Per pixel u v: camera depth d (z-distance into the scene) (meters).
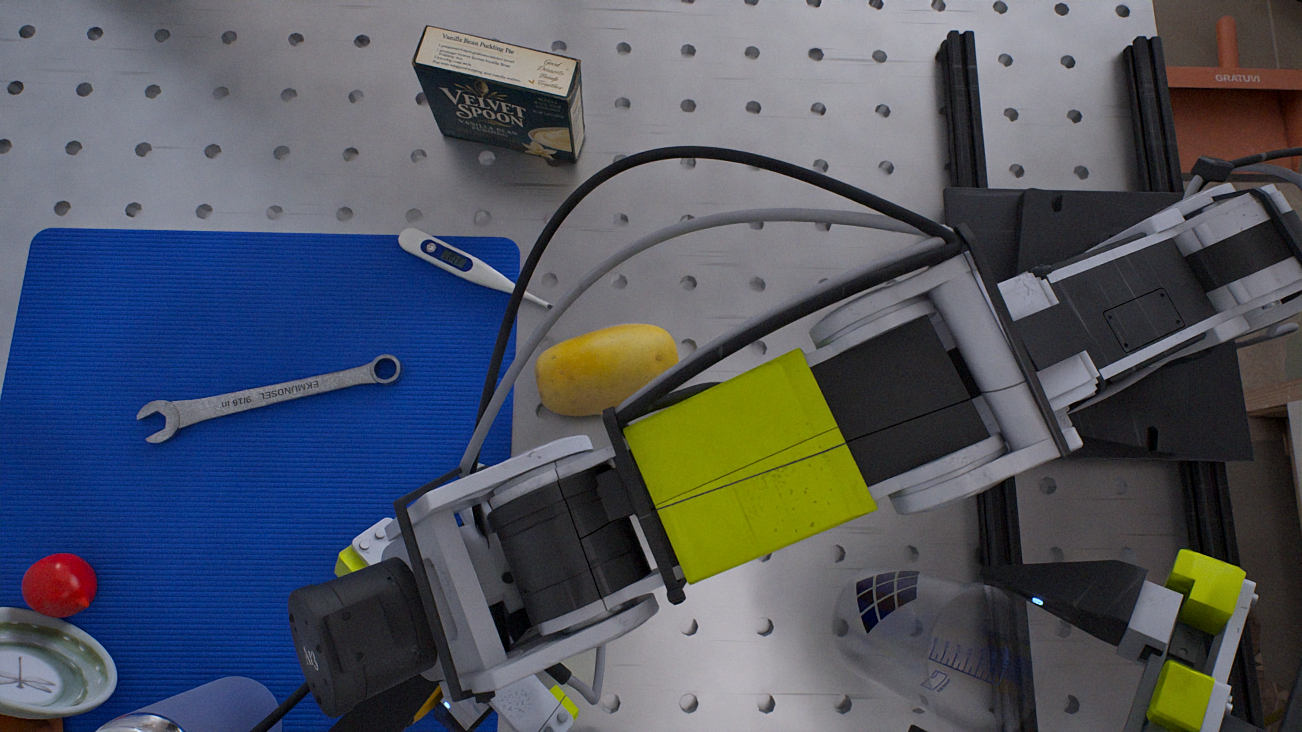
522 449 0.546
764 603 0.529
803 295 0.280
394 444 0.541
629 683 0.515
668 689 0.515
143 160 0.583
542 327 0.339
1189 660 0.324
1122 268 0.381
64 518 0.523
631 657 0.519
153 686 0.502
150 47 0.604
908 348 0.276
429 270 0.570
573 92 0.512
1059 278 0.364
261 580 0.519
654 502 0.295
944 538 0.543
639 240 0.324
